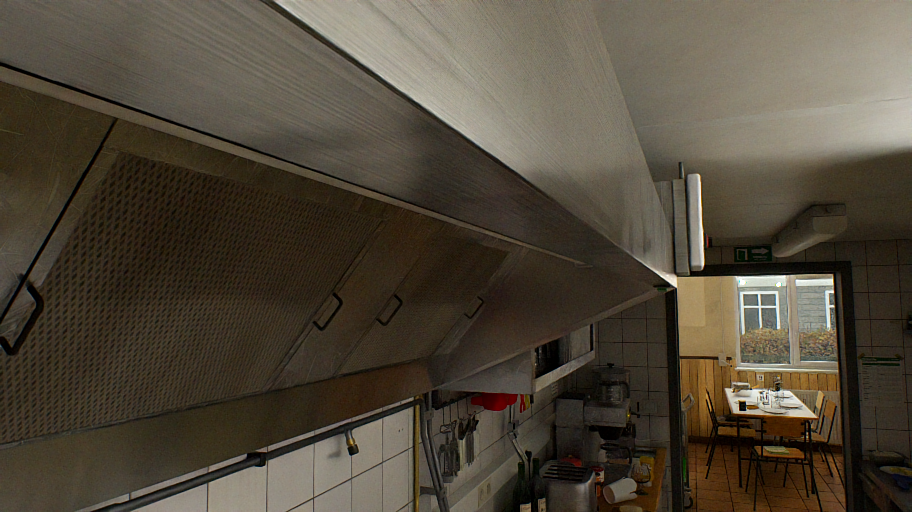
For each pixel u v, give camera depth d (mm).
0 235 467
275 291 833
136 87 86
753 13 720
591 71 274
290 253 800
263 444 1042
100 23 66
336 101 93
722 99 1031
